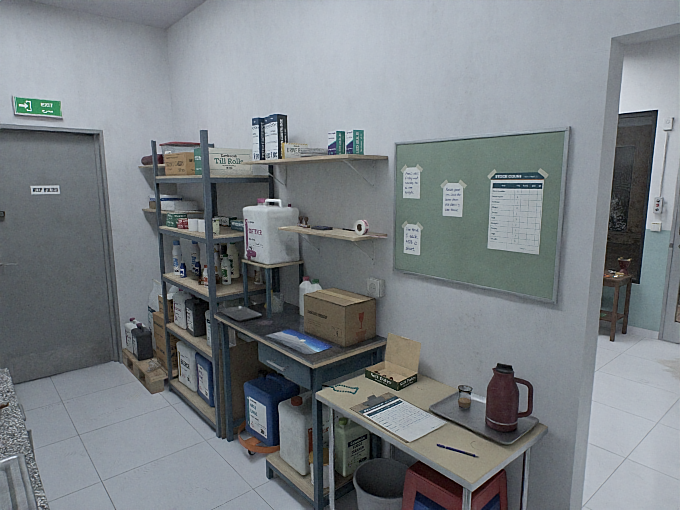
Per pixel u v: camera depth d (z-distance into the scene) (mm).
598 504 2325
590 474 2561
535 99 1604
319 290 2452
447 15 1839
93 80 3734
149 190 4131
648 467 2621
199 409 3156
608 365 4060
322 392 1981
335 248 2561
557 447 1685
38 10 3441
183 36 3799
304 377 2097
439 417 1767
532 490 1784
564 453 1667
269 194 2961
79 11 3613
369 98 2227
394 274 2230
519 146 1654
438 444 1574
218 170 2846
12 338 3672
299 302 2716
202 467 2642
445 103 1893
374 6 2135
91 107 3749
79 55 3649
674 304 4564
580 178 1519
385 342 2306
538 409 1727
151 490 2447
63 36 3564
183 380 3508
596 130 1465
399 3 2020
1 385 1707
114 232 3981
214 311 2807
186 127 3960
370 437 2510
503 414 1641
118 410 3305
